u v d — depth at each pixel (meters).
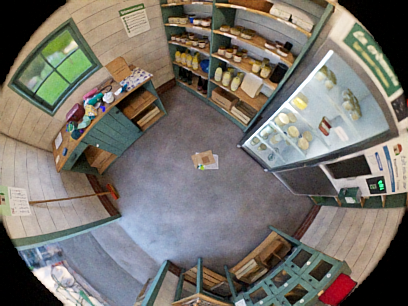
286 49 0.509
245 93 1.282
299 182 1.187
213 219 1.466
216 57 0.963
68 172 1.040
